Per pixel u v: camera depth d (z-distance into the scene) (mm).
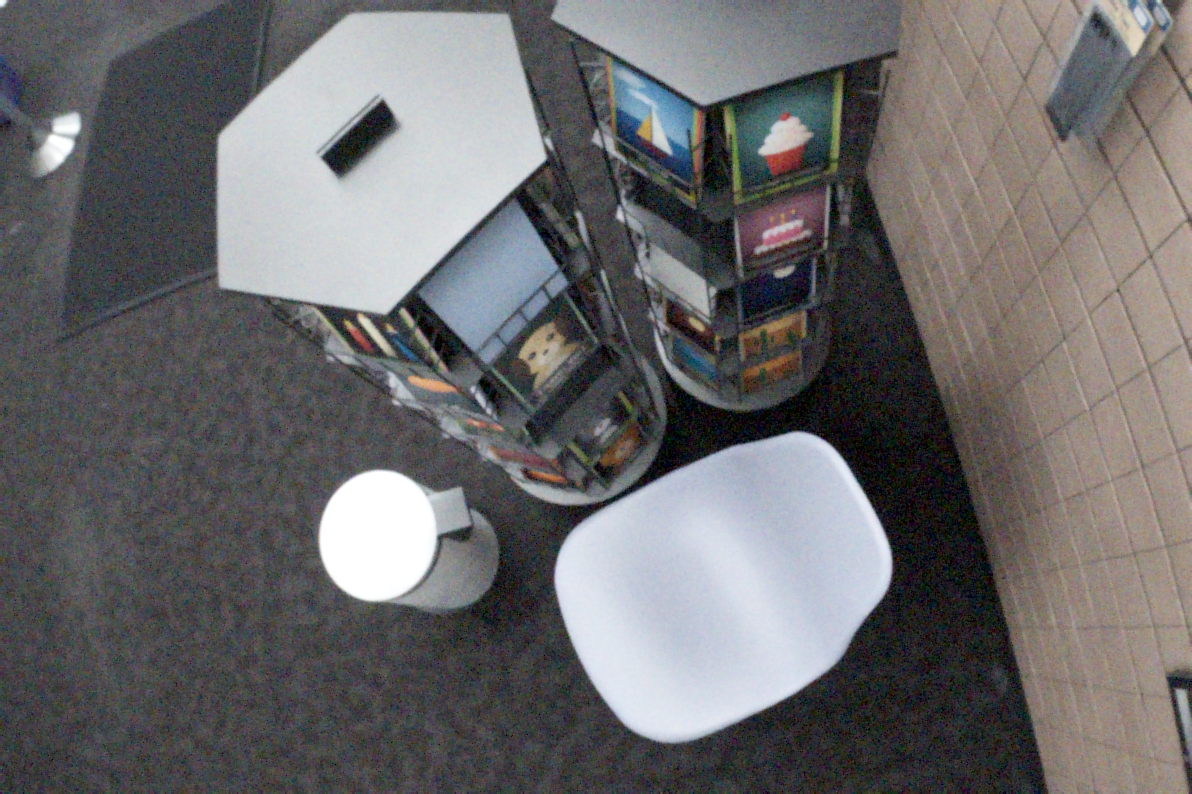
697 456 1912
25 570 1832
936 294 1688
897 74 1529
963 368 1622
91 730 1714
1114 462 1064
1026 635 1582
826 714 1759
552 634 1809
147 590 1826
